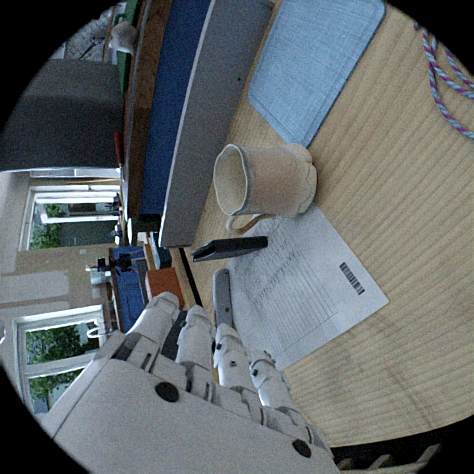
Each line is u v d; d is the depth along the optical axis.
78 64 0.667
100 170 4.275
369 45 0.195
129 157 0.560
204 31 0.289
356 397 0.244
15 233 2.969
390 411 0.211
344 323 0.252
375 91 0.199
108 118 0.604
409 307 0.194
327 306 0.269
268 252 0.354
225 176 0.270
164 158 0.619
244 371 0.096
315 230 0.275
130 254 1.561
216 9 0.269
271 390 0.097
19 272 2.696
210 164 0.464
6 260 2.697
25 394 2.046
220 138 0.428
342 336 0.256
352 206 0.233
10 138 0.502
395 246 0.201
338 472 0.056
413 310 0.191
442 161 0.163
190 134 0.398
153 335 0.080
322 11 0.225
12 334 2.249
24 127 0.506
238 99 0.384
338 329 0.259
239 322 0.449
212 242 0.320
